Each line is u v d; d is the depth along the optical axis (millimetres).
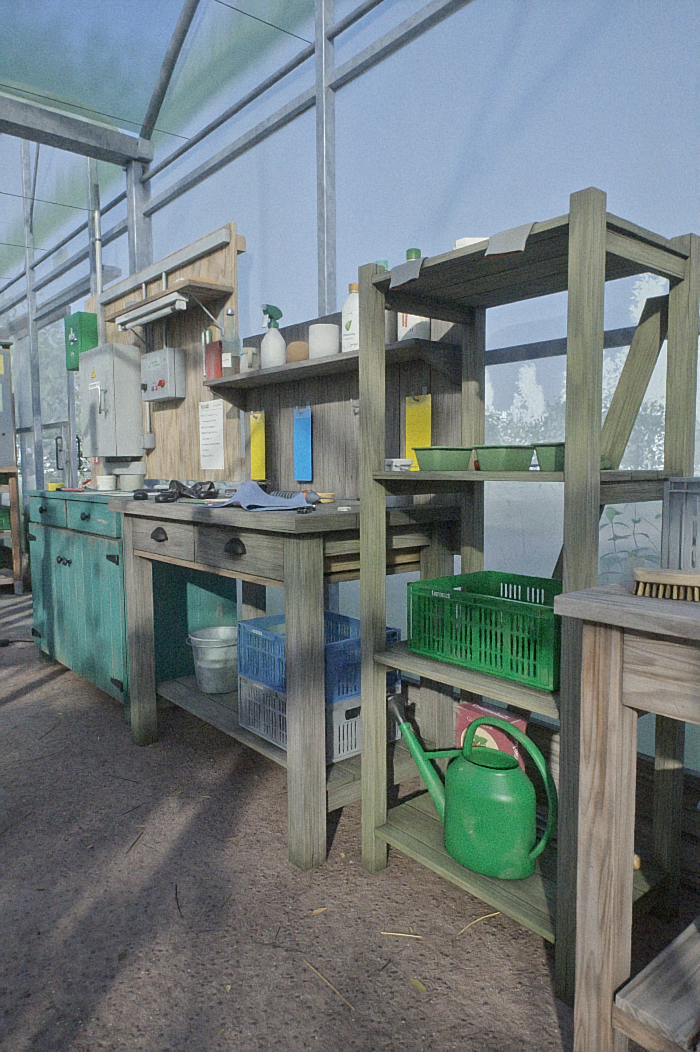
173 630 2743
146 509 2189
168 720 2716
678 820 1490
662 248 1320
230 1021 1241
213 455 3023
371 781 1667
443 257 1396
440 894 1602
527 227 1232
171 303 2864
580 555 1196
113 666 2689
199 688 2451
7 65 3116
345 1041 1196
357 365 2127
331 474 2363
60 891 1624
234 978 1345
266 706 1992
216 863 1734
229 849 1798
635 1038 999
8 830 1897
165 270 3208
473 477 1371
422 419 1980
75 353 3921
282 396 2559
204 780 2194
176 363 3147
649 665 955
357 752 1887
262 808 2012
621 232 1224
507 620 1411
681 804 1495
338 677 2031
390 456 2133
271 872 1694
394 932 1473
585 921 1046
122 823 1931
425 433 1974
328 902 1577
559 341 1797
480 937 1455
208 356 2889
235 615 2922
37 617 3450
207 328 2978
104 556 2691
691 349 1398
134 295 3558
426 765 1671
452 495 1948
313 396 2416
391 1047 1183
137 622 2424
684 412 1403
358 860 1743
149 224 3699
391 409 2118
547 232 1224
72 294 4555
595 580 1216
